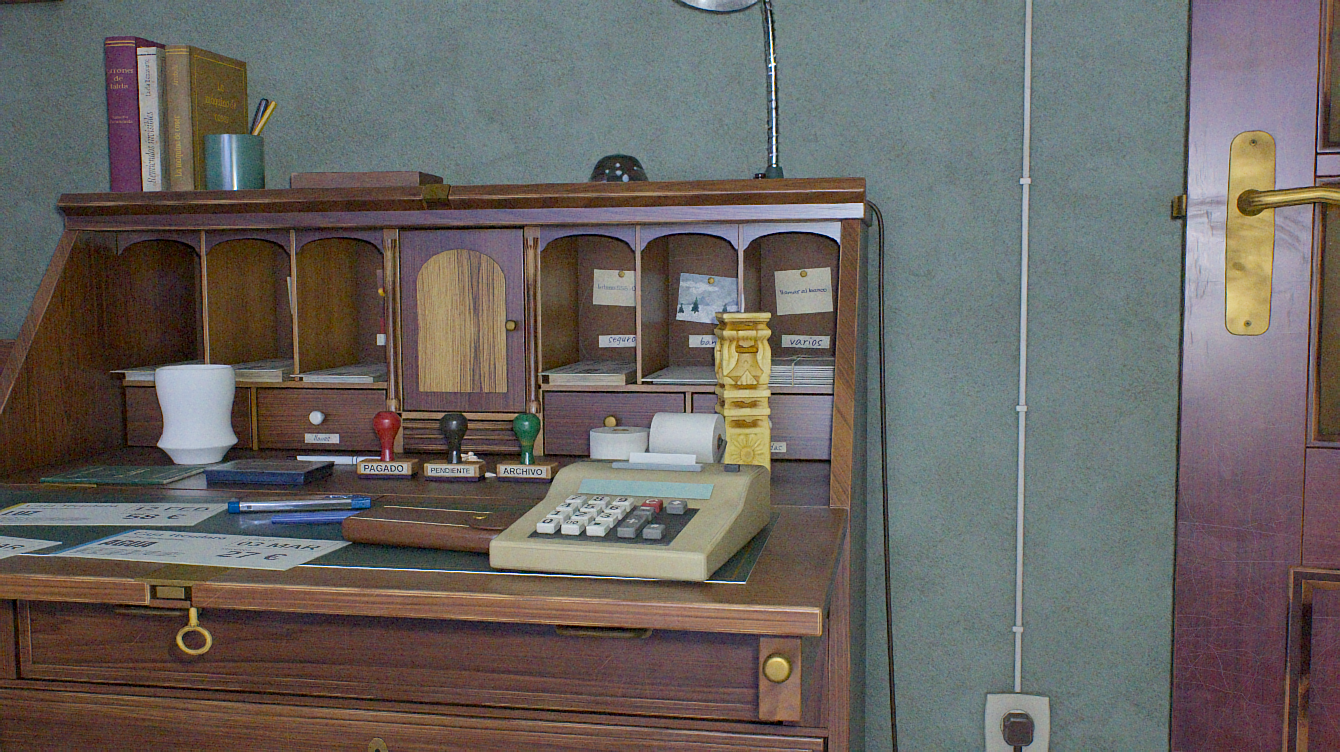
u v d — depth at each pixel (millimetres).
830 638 1208
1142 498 1597
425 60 1724
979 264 1610
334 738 1313
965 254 1613
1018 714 1629
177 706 1344
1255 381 1284
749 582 914
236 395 1602
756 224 1462
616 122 1682
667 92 1666
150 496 1274
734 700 1230
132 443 1635
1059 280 1594
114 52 1574
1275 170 1259
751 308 1548
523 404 1533
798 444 1474
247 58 1772
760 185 1382
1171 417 1583
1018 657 1638
